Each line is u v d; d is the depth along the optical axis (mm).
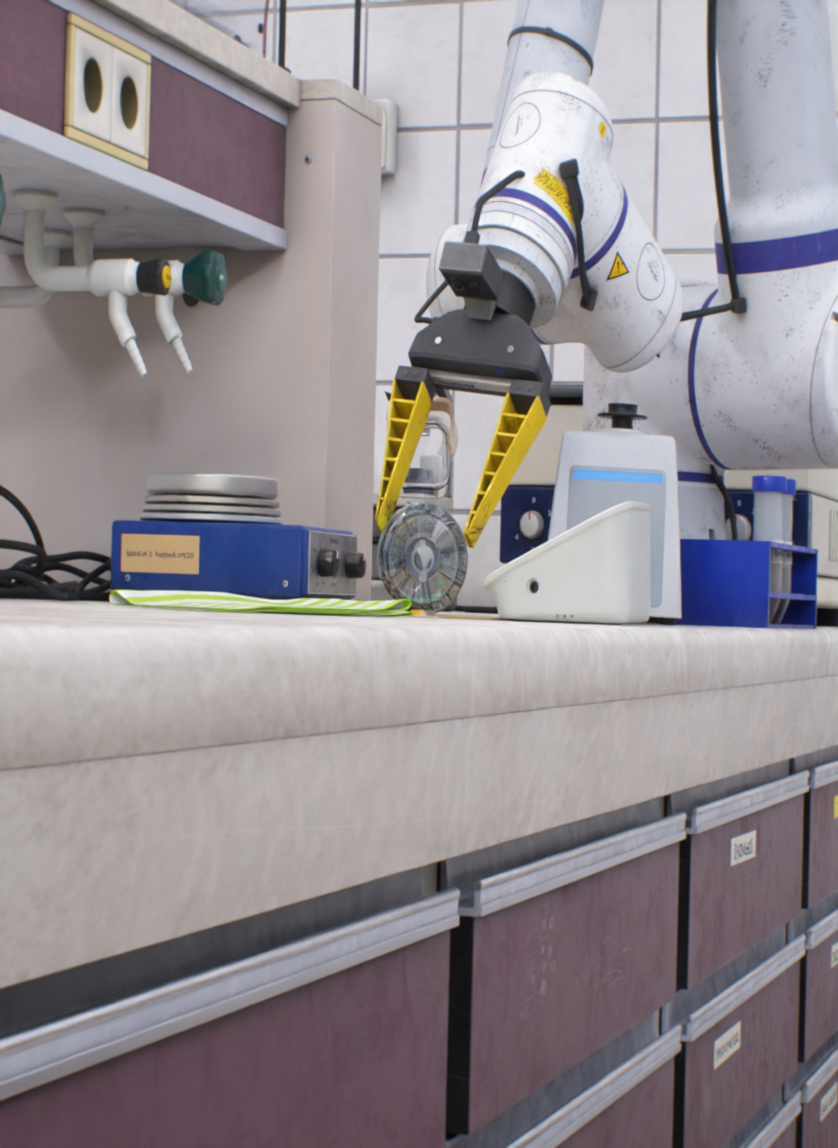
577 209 2034
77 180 2087
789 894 2266
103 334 2540
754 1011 2107
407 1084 1207
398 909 1176
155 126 2169
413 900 1206
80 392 2548
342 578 2322
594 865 1538
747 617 2140
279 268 2469
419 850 1179
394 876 1233
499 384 1990
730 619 2146
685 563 2163
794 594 2241
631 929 1659
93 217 2273
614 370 2185
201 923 931
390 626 1159
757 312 2332
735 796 1981
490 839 1296
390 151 3360
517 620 1811
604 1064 1657
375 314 2576
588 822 1607
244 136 2364
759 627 2136
